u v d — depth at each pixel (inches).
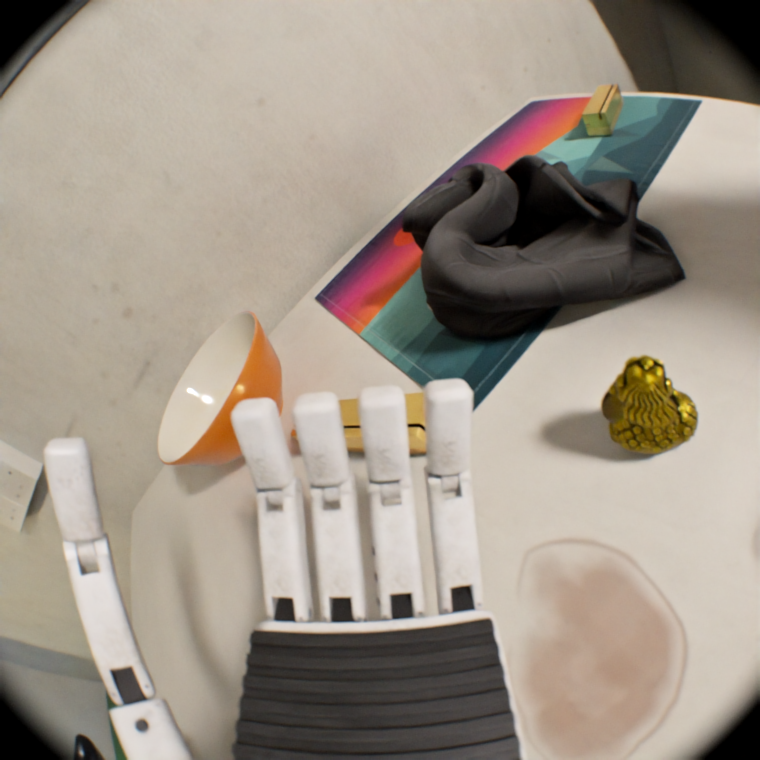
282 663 2.85
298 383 11.76
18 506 11.58
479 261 7.00
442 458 4.05
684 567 3.30
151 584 11.22
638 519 4.14
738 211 4.79
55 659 19.37
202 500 11.80
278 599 3.99
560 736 2.87
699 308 4.88
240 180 12.25
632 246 5.76
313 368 11.68
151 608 10.37
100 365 12.85
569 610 4.06
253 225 13.56
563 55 14.41
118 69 7.08
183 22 7.15
